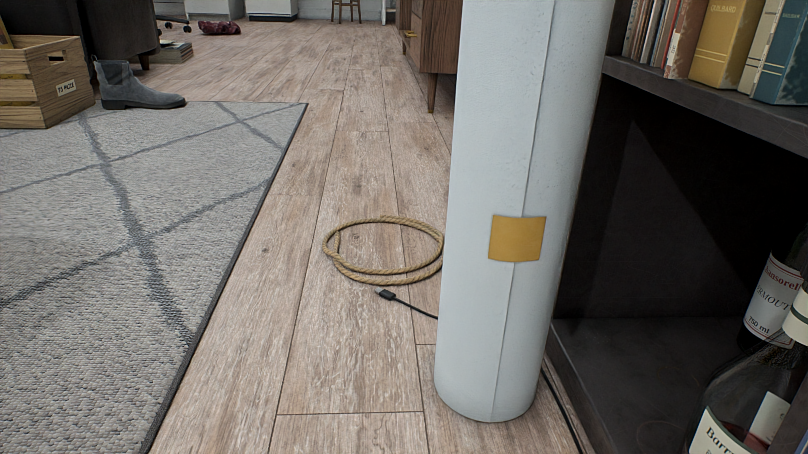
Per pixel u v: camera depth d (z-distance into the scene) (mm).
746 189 633
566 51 412
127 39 2146
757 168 620
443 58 1774
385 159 1442
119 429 567
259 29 4508
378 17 5747
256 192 1183
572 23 402
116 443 550
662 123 587
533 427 595
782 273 590
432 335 742
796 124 303
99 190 1165
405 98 2166
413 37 2026
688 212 643
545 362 698
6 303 769
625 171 612
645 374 613
